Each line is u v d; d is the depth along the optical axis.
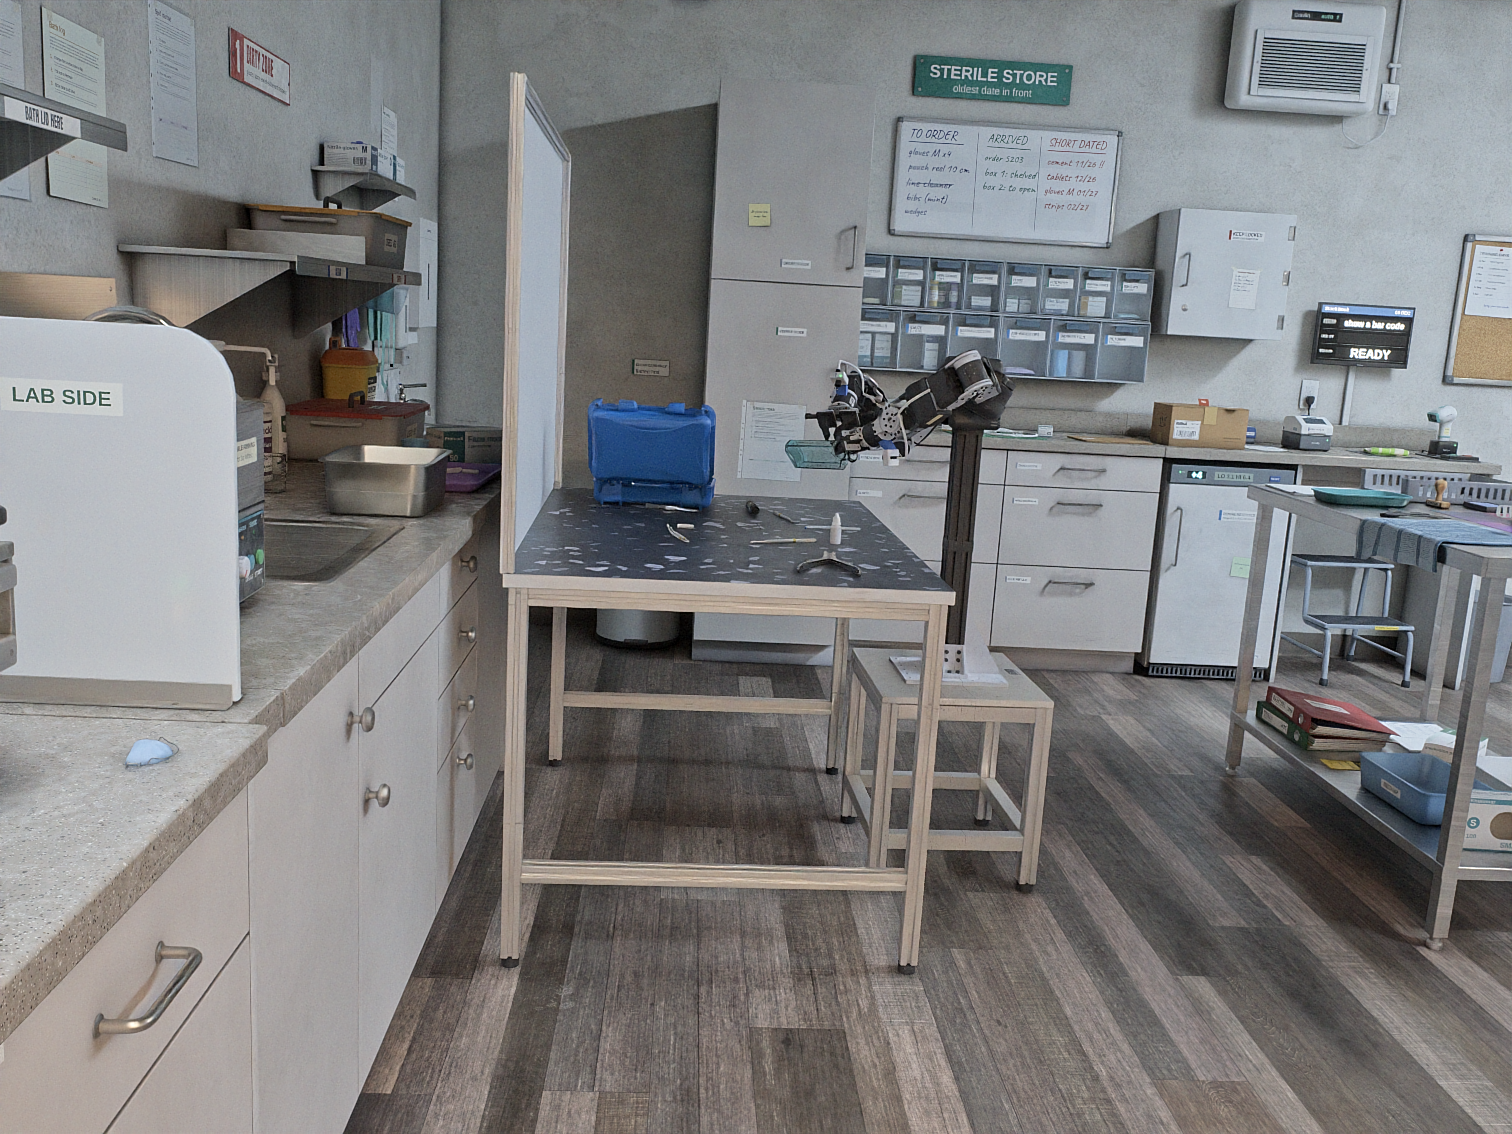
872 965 2.735
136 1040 1.005
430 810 2.404
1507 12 5.226
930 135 5.203
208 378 1.219
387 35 4.216
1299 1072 2.424
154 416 1.223
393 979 2.144
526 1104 2.193
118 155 2.309
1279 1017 2.619
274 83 3.113
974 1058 2.409
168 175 2.530
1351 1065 2.458
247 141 2.962
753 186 4.658
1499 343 5.461
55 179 2.077
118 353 1.211
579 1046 2.374
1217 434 5.045
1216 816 3.709
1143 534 5.059
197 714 1.245
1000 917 2.993
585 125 5.146
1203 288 5.129
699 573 2.583
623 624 5.156
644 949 2.747
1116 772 4.034
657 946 2.763
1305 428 5.173
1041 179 5.254
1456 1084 2.414
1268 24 5.048
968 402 2.936
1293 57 5.060
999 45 5.161
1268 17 5.044
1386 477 3.936
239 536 1.605
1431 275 5.408
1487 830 3.012
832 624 4.972
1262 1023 2.592
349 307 3.362
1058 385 5.423
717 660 5.060
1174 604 5.112
